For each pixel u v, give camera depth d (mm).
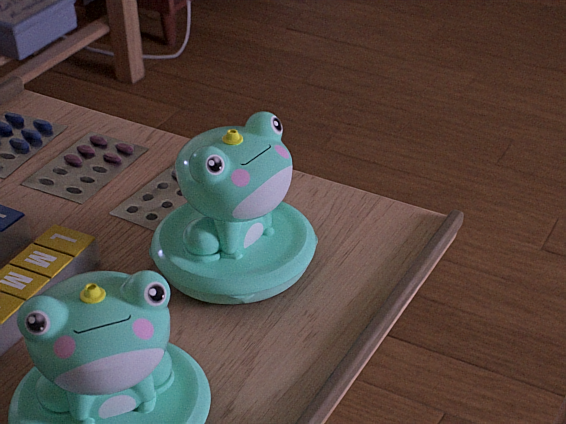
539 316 1815
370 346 609
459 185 2137
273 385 588
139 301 495
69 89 2409
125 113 2330
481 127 2327
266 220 656
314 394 583
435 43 2657
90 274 515
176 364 565
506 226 2027
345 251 689
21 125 803
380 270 674
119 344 482
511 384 1679
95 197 730
